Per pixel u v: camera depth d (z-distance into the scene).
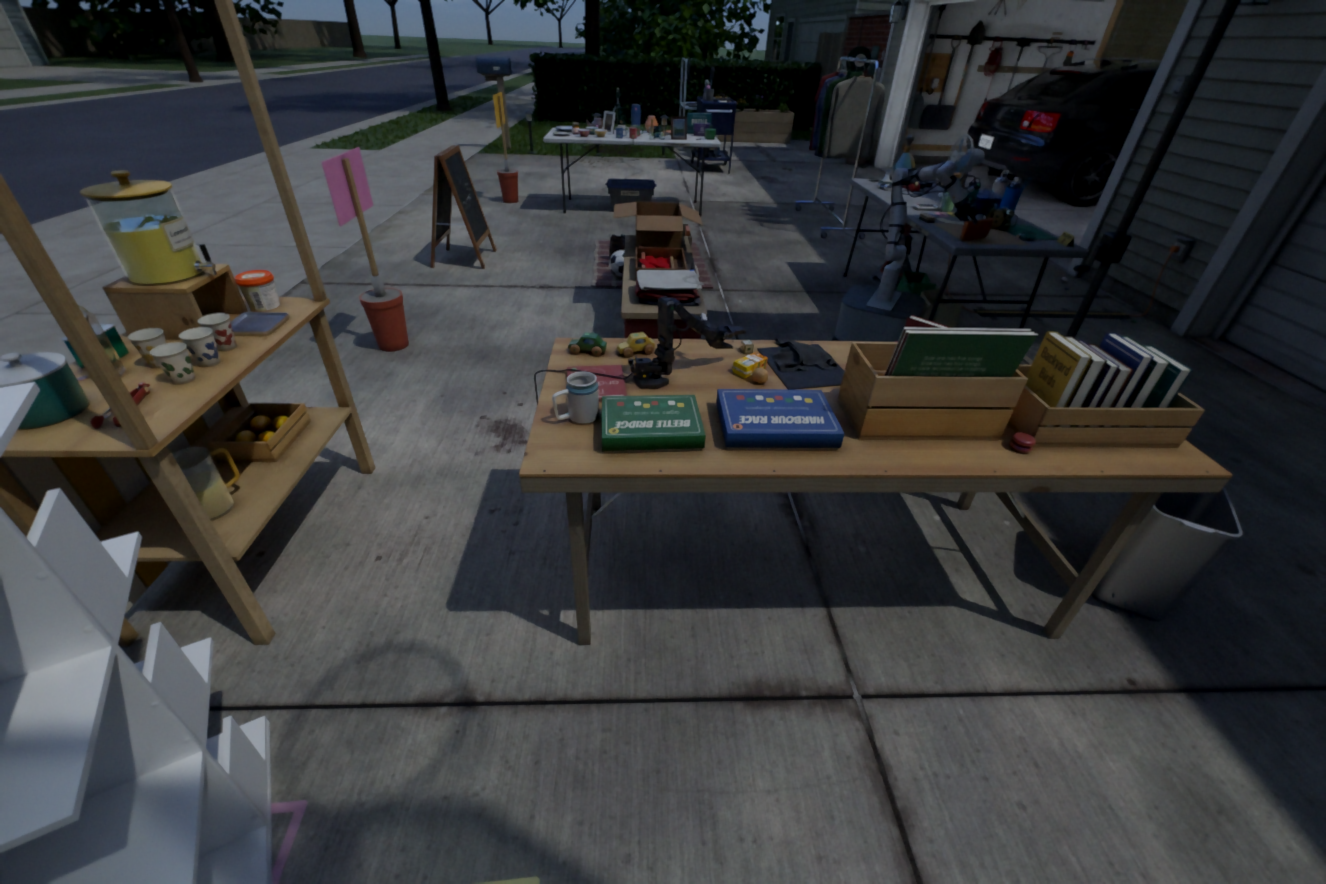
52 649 0.903
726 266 4.895
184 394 1.520
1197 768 1.564
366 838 1.367
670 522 2.290
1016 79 8.840
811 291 4.472
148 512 1.756
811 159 9.522
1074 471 1.433
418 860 1.334
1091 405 1.501
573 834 1.387
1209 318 3.897
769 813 1.439
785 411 1.519
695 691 1.701
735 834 1.398
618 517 2.304
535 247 5.156
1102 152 6.873
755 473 1.385
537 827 1.397
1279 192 3.428
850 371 1.576
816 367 1.838
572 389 1.480
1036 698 1.718
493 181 7.350
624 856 1.354
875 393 1.434
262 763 1.441
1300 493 2.576
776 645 1.840
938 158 9.457
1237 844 1.416
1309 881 1.357
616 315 3.964
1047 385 1.530
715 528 2.270
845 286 4.585
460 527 2.229
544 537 2.200
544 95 12.204
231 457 1.958
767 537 2.239
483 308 3.989
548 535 2.209
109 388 1.227
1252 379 3.480
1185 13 3.957
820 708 1.670
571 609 1.929
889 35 8.620
